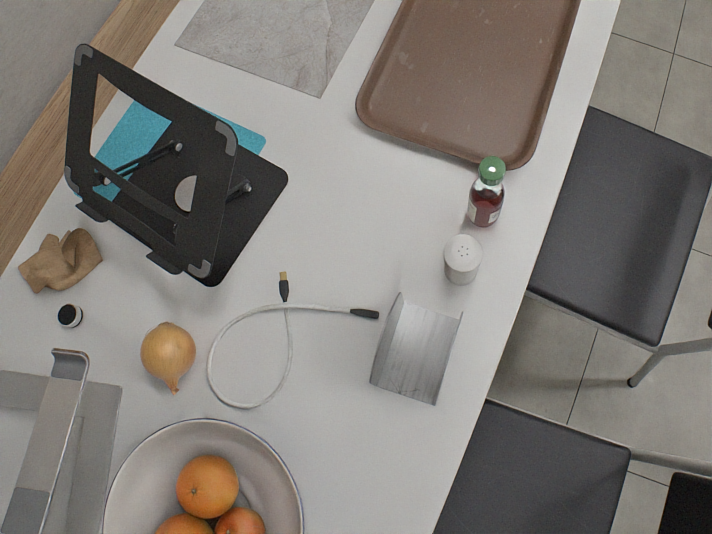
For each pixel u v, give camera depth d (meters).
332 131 0.970
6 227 1.228
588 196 1.199
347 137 0.964
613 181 1.210
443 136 0.953
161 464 0.721
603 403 1.431
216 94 1.011
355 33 1.048
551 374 1.470
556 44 1.017
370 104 0.983
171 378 0.769
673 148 1.235
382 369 0.804
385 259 0.875
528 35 1.029
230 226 0.901
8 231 1.224
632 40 1.892
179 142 0.941
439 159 0.940
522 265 0.862
